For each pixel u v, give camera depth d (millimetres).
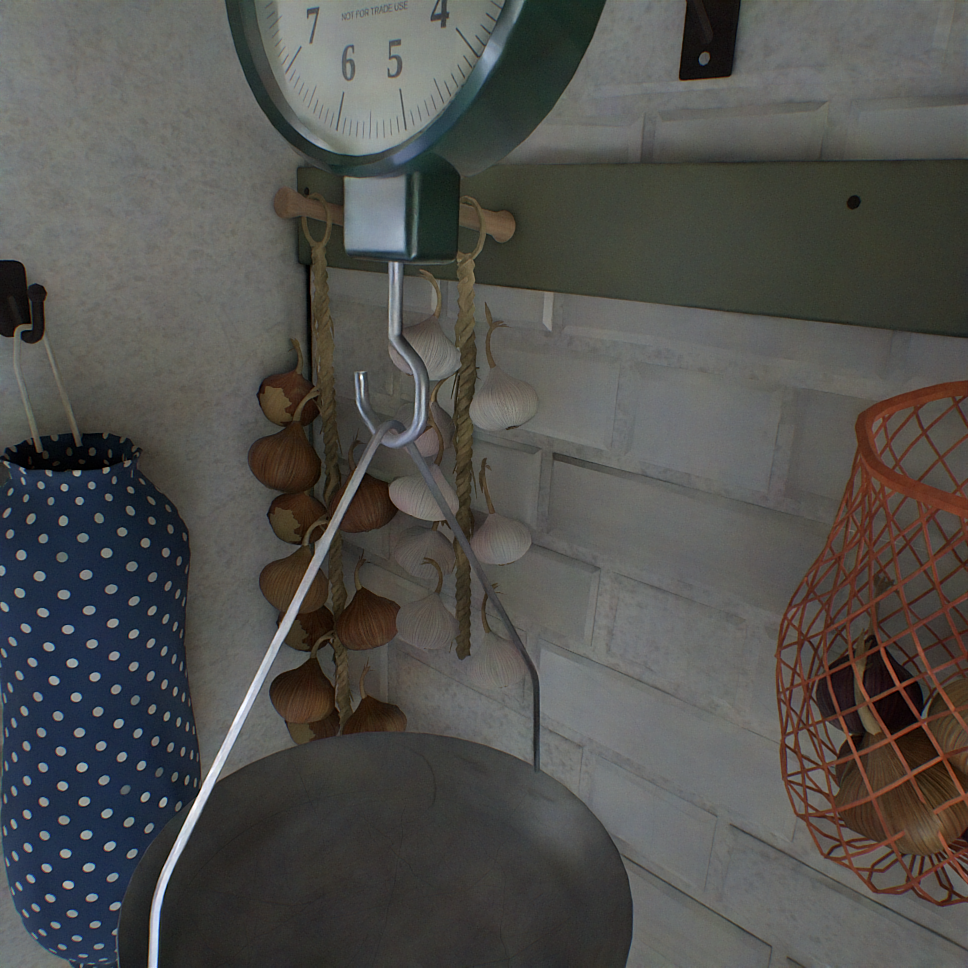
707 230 469
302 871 499
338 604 747
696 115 482
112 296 630
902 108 412
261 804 506
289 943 458
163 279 656
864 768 351
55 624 528
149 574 551
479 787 532
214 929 447
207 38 637
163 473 696
